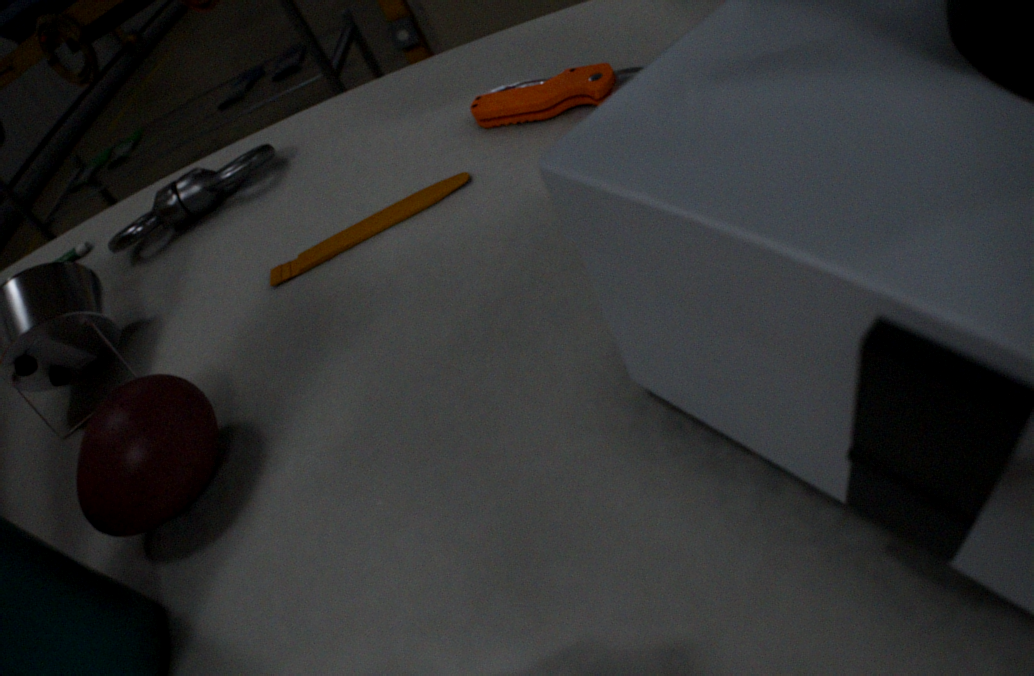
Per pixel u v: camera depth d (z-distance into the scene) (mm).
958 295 98
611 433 229
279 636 221
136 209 528
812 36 157
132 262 462
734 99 150
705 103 153
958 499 115
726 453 209
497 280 299
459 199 350
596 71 357
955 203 109
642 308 181
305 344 319
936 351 100
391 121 439
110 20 1864
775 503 193
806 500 190
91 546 285
